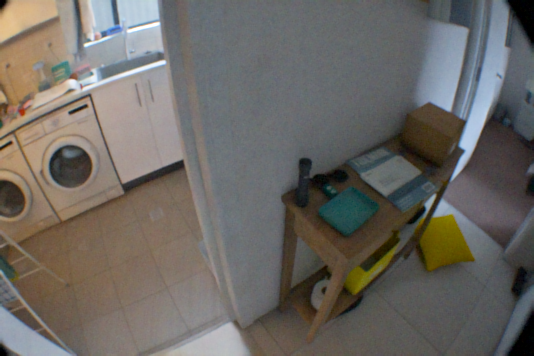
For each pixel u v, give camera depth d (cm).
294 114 64.3
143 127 177.4
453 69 112.6
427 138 85.2
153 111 175.6
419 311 116.7
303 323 121.2
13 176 128.1
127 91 156.8
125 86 154.2
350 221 68.2
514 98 281.6
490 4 89.7
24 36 127.8
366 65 69.6
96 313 120.8
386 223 67.4
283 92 58.7
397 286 131.4
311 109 66.7
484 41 107.6
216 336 116.9
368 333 112.6
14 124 114.8
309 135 71.5
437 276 131.6
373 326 115.2
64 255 150.2
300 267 116.2
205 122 50.6
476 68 117.3
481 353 85.1
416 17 71.1
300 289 118.5
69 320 114.0
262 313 124.1
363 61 68.0
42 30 136.0
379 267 111.4
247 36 46.4
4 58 124.4
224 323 122.3
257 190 71.5
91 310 121.8
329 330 116.8
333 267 70.9
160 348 109.8
